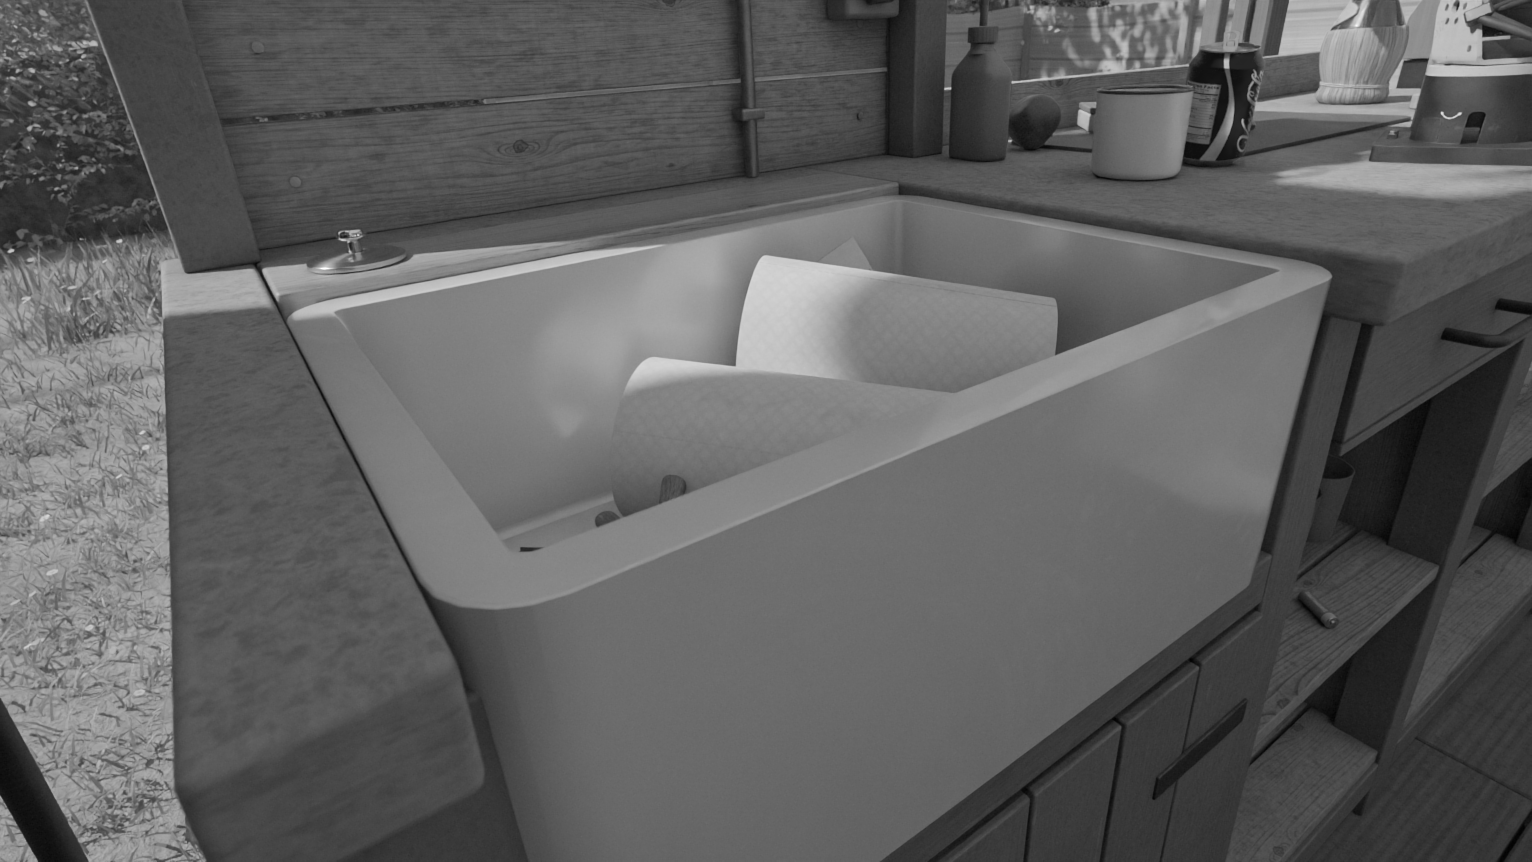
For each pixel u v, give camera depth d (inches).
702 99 33.23
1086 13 397.79
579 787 10.73
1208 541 20.29
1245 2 61.43
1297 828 39.49
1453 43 30.98
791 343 24.14
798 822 13.83
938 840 17.99
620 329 25.77
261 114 24.94
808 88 36.00
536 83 29.29
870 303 24.06
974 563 14.40
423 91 27.27
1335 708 45.53
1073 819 21.55
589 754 10.61
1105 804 22.54
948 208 29.06
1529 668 54.84
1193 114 31.77
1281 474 23.93
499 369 23.87
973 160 36.34
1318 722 45.26
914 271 31.25
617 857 11.52
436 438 23.38
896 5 35.56
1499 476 40.08
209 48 23.77
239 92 24.46
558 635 9.73
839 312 24.02
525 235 26.17
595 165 31.49
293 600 8.99
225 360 16.42
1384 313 19.88
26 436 130.00
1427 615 39.73
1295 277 19.62
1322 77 52.29
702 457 21.47
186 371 15.93
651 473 21.89
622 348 26.00
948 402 13.91
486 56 28.06
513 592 9.59
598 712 10.43
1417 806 45.72
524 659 9.72
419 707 7.84
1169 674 23.24
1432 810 45.49
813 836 14.23
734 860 13.12
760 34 33.83
